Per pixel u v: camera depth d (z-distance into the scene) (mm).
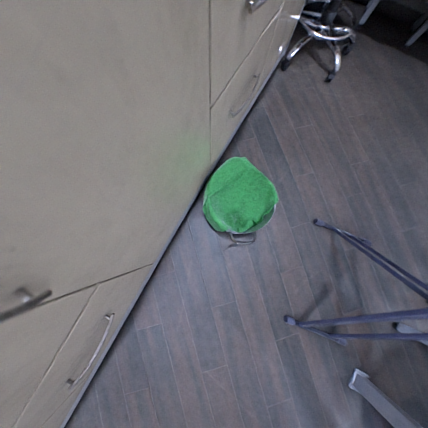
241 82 433
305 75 917
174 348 671
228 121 519
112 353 664
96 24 100
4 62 76
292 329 688
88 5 92
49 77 94
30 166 108
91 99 123
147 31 133
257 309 701
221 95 357
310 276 726
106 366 655
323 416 630
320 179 805
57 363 276
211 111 354
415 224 772
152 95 178
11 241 120
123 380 647
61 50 92
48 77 93
